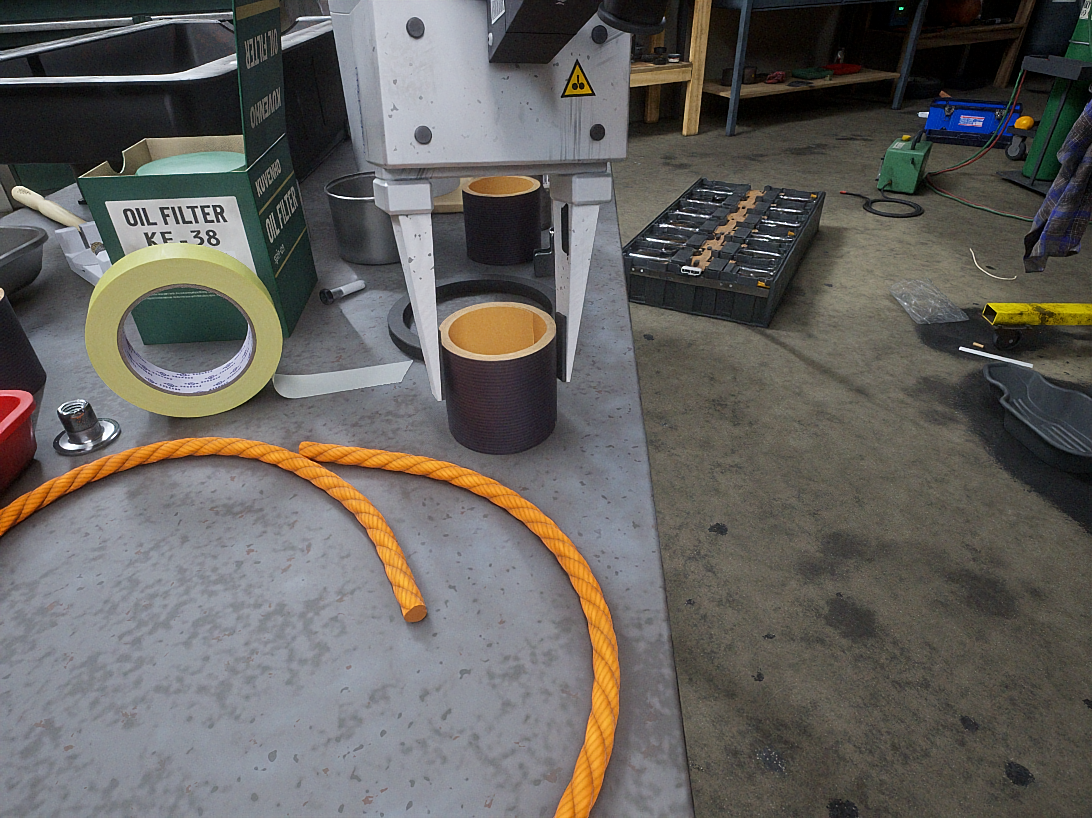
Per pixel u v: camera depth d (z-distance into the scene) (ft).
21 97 1.513
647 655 0.735
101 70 2.174
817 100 16.279
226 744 0.662
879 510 4.682
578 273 0.988
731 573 4.244
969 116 12.968
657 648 0.742
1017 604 4.007
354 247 1.620
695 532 4.542
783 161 11.947
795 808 3.095
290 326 1.352
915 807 3.089
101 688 0.714
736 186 9.282
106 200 1.173
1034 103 15.533
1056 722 3.407
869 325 6.892
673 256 7.304
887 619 3.937
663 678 0.712
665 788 0.620
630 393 1.159
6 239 1.552
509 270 1.602
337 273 1.606
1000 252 8.389
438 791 0.621
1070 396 5.411
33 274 1.501
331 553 0.867
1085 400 5.331
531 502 0.939
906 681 3.609
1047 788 3.146
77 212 2.019
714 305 7.015
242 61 1.086
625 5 0.520
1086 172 5.768
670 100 14.825
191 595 0.815
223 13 9.076
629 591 0.807
